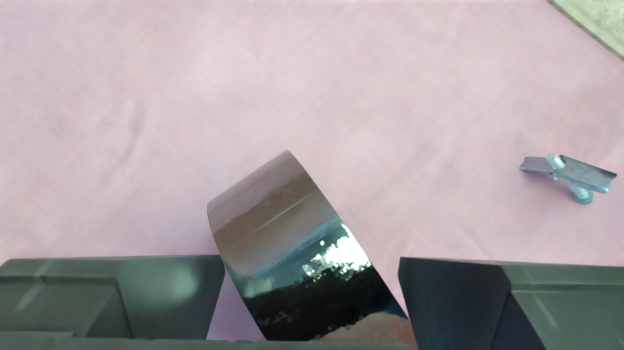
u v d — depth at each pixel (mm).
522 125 274
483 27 273
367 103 269
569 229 276
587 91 277
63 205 259
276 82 265
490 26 273
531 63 274
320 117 267
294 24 266
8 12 256
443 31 271
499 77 273
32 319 69
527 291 74
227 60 264
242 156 264
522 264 82
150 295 91
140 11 261
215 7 263
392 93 270
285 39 266
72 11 259
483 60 273
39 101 258
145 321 89
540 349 64
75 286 76
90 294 74
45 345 60
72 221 259
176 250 262
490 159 273
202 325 136
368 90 269
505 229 274
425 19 271
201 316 134
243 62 264
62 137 258
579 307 70
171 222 262
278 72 266
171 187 262
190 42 262
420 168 271
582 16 272
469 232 273
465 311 95
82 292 74
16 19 257
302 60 266
